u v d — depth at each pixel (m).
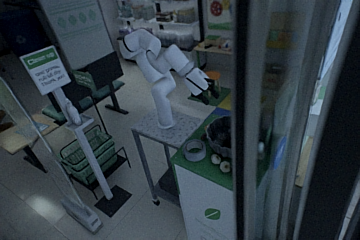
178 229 2.047
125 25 4.624
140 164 2.672
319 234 0.539
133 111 3.520
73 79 2.733
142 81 4.232
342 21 1.324
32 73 1.519
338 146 0.402
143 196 2.341
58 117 2.820
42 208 2.407
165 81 1.541
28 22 5.283
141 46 1.273
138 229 2.094
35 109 3.894
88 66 2.835
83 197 2.433
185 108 3.416
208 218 1.332
